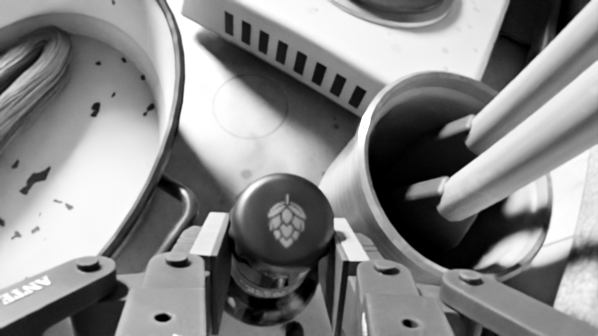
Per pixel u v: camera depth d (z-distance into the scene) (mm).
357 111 357
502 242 212
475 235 262
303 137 369
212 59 386
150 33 307
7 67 291
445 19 346
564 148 102
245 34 350
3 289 57
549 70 129
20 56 298
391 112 222
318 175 358
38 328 54
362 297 71
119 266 303
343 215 212
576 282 164
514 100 152
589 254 165
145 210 281
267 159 356
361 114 358
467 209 160
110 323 70
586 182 200
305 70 349
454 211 167
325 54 316
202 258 83
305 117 377
